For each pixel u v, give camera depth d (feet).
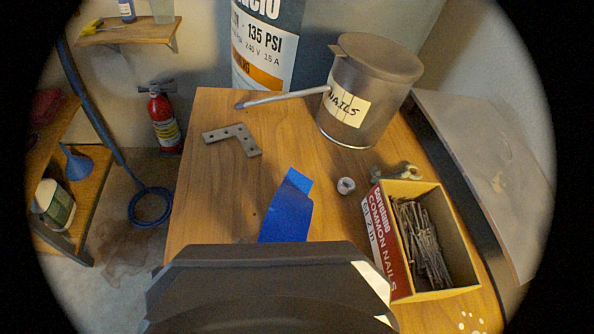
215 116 1.093
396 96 0.876
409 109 1.323
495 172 0.974
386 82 0.817
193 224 0.765
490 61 1.460
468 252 0.666
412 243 0.751
